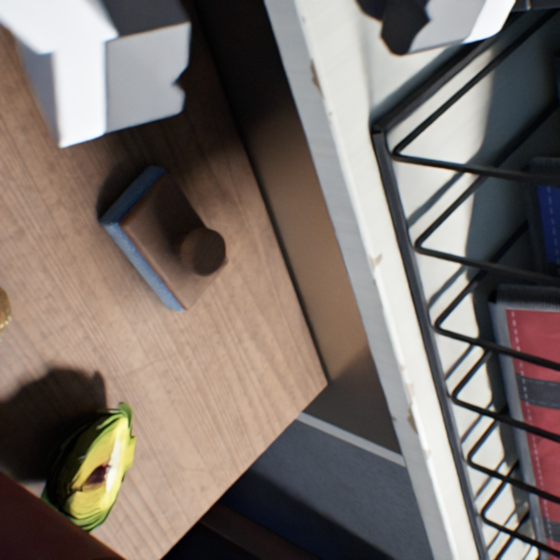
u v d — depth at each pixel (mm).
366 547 1170
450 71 389
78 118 96
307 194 775
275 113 736
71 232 676
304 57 337
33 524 519
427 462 465
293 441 1118
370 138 368
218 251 701
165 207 698
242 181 795
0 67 606
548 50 458
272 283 854
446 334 417
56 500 684
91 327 710
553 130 481
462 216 433
